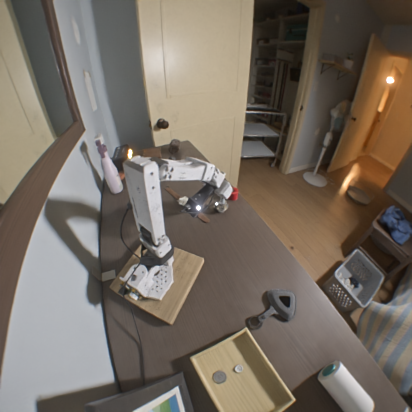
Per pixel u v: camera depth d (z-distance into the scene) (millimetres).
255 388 193
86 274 300
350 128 1816
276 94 2235
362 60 1351
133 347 246
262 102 2609
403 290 700
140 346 249
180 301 309
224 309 313
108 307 299
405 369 299
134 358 230
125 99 915
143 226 264
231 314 305
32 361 88
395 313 511
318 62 1221
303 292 330
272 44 1770
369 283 942
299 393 178
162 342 259
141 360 229
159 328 280
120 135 1056
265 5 1533
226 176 1637
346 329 251
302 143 1940
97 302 295
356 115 1692
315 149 2148
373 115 2101
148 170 193
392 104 2171
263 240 443
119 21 579
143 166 191
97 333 236
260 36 1942
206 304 321
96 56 660
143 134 1130
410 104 1835
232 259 402
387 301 869
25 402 57
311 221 1563
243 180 2063
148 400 115
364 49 1238
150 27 540
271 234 457
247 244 434
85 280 286
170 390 159
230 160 1539
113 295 321
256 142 2545
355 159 2801
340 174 2290
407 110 1935
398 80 1796
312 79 1331
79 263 288
